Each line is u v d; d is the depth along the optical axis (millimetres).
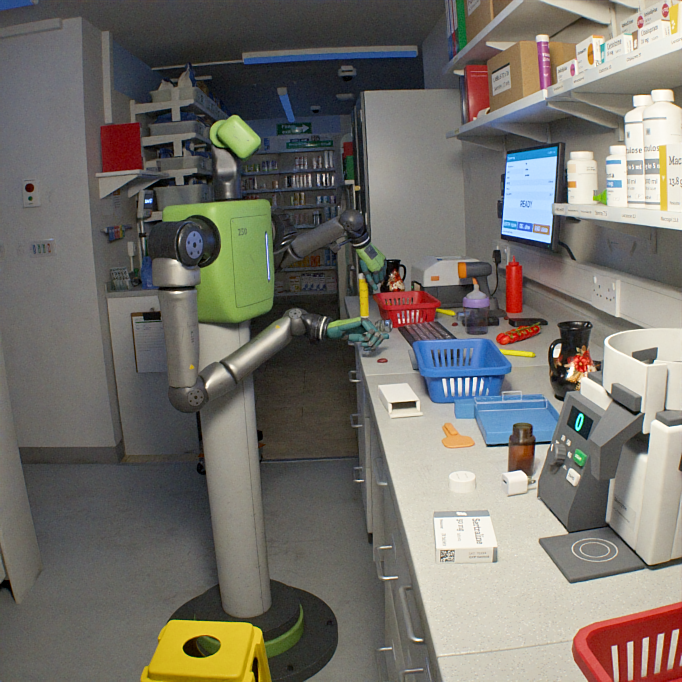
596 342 1702
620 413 692
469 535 752
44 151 3162
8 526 2134
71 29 3047
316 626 1953
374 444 2321
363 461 2493
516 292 2181
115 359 3483
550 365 1240
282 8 3244
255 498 1825
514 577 689
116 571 2382
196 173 4163
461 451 1064
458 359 1633
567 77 1304
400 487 947
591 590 644
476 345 1520
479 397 1240
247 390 1772
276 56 4278
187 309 1508
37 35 3051
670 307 1242
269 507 2907
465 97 2317
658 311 1296
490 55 2169
